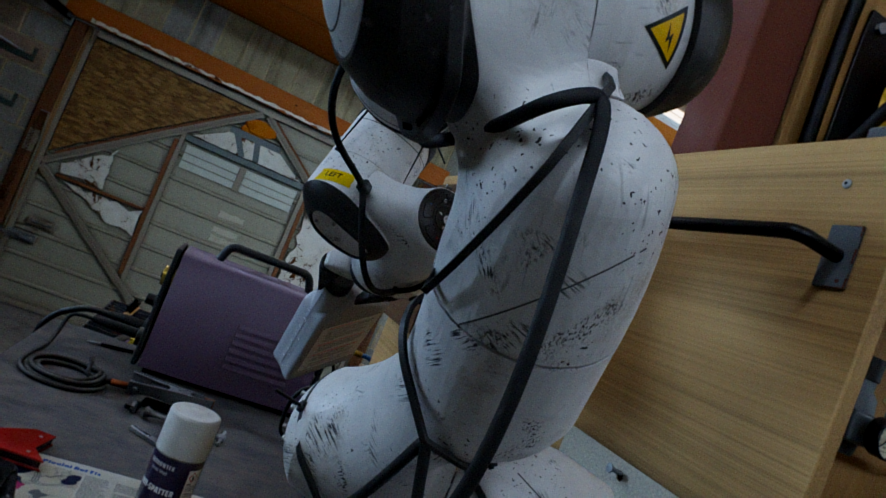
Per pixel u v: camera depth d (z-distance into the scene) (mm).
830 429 409
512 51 263
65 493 826
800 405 435
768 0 776
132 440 1070
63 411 1061
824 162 496
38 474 844
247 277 1490
